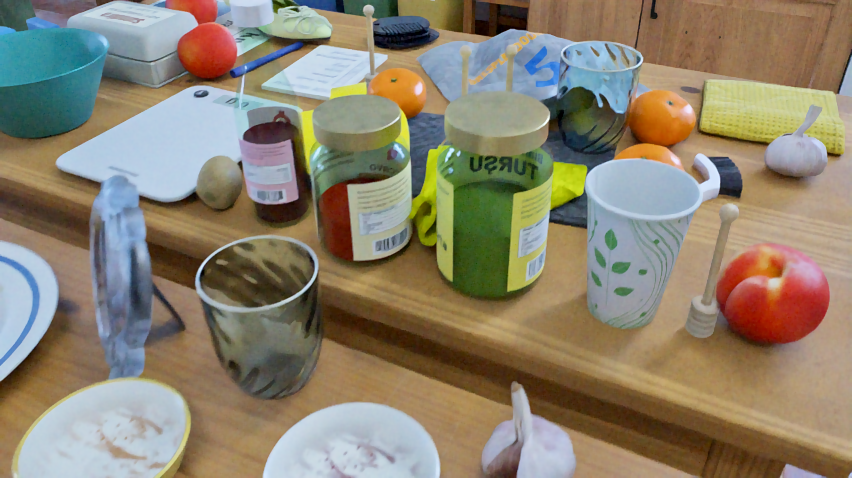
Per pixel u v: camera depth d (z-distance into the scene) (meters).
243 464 0.478
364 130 0.548
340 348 0.565
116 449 0.482
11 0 2.507
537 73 0.889
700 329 0.536
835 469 0.460
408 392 0.527
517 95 0.548
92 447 0.480
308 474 0.456
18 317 0.571
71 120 0.820
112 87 0.932
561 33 2.424
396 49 1.028
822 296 0.496
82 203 0.710
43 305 0.578
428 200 0.583
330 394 0.526
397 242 0.611
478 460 0.478
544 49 0.907
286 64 0.988
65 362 0.557
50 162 0.773
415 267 0.615
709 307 0.529
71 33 0.878
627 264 0.508
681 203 0.528
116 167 0.726
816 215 0.671
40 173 0.754
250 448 0.488
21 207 0.835
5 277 0.614
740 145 0.783
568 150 0.771
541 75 0.883
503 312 0.567
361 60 0.980
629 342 0.538
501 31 3.142
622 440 0.581
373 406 0.469
